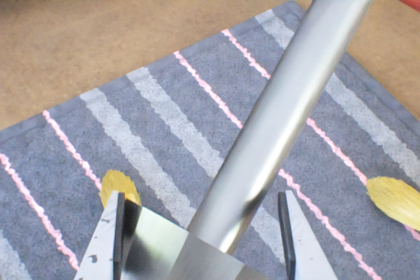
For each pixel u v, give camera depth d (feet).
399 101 2.435
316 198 2.225
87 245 2.120
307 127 2.351
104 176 2.234
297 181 2.252
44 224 2.147
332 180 2.259
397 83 2.471
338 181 2.258
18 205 2.175
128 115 2.347
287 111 0.985
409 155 2.314
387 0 2.653
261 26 2.552
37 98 2.384
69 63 2.459
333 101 2.406
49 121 2.324
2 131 2.299
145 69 2.440
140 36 2.528
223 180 0.985
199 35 2.541
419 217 2.139
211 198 0.985
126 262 0.944
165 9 2.593
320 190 2.240
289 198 0.986
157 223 0.925
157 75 2.430
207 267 0.921
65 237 2.130
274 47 2.508
